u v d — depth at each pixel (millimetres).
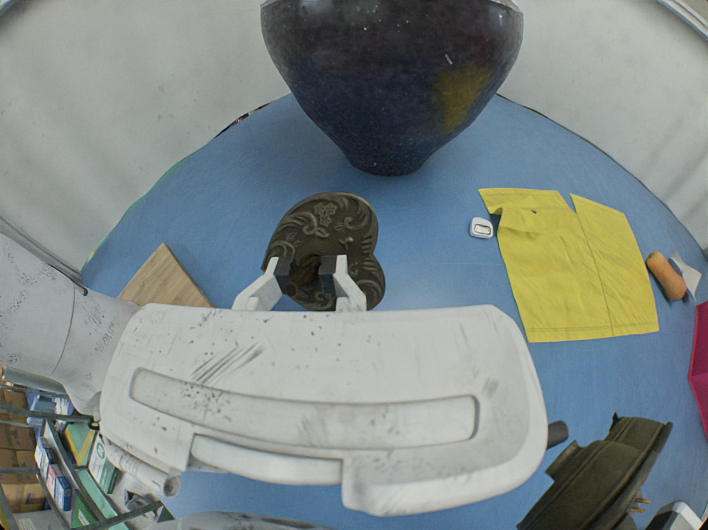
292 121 511
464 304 266
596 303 239
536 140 454
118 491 434
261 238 333
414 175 382
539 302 254
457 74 156
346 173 392
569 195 354
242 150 464
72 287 124
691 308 177
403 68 154
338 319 91
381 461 50
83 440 607
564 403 185
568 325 232
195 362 76
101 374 133
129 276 316
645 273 246
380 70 160
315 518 152
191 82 381
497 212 317
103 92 227
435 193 359
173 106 376
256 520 52
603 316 228
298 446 56
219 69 423
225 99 495
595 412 166
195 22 287
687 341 150
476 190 360
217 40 360
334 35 137
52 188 218
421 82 167
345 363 77
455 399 66
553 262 281
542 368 214
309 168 407
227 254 323
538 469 151
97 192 323
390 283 287
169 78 326
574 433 161
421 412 64
